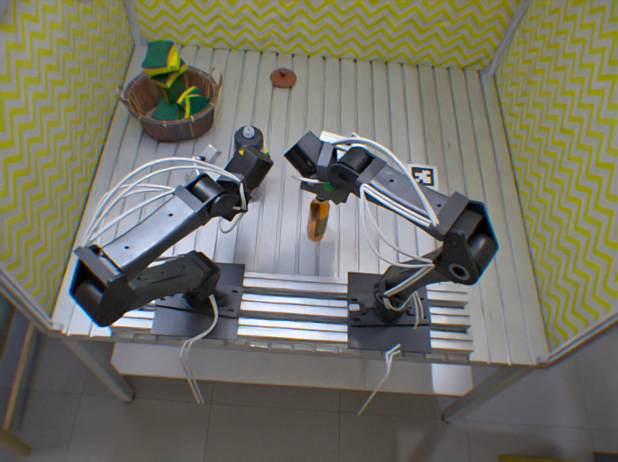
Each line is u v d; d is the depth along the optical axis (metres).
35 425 1.755
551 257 1.269
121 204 1.375
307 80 1.669
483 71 1.713
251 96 1.602
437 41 1.641
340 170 0.910
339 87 1.662
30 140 1.057
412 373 1.693
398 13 1.562
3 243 0.983
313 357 1.700
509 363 1.232
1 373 1.835
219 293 1.203
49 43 1.106
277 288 1.238
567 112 1.243
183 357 1.673
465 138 1.569
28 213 1.071
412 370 1.698
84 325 1.203
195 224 0.904
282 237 1.355
